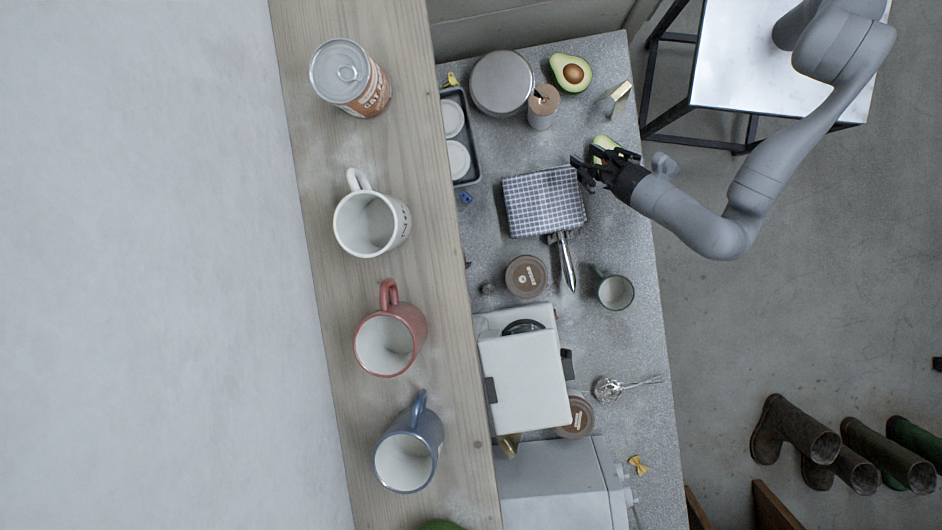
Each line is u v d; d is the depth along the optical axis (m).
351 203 0.659
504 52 1.155
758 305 2.073
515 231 1.189
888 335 2.027
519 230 1.185
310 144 0.729
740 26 1.299
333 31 0.714
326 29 0.715
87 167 0.379
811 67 0.744
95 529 0.345
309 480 0.648
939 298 1.997
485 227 1.261
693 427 2.137
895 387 2.038
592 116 1.214
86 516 0.339
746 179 0.805
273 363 0.602
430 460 0.711
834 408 2.070
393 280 0.690
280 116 0.713
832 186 2.010
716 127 2.041
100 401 0.362
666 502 1.261
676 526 1.263
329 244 0.737
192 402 0.455
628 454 1.263
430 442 0.652
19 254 0.319
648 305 1.231
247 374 0.546
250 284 0.577
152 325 0.421
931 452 1.829
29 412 0.312
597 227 1.231
